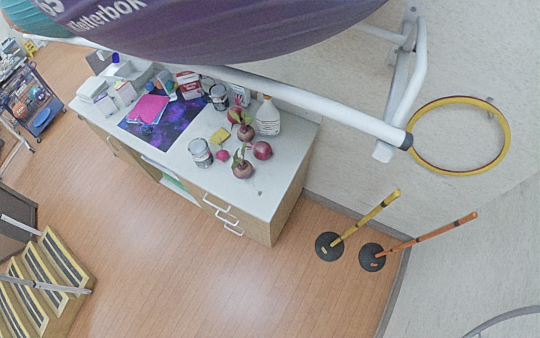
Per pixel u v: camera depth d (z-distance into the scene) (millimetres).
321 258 1542
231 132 1012
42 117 2083
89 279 1336
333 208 1728
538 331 278
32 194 1756
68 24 144
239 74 326
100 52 437
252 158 946
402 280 1357
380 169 1100
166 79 987
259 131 975
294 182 1064
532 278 409
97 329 1225
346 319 1336
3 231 1102
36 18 319
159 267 1504
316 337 1285
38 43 3583
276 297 1424
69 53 3199
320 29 212
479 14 366
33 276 1180
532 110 434
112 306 1331
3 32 2588
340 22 211
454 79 555
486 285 625
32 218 1550
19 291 1011
